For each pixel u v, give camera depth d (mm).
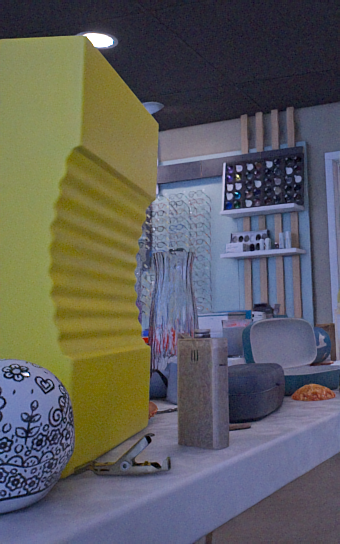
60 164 455
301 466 574
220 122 5497
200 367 520
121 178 560
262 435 555
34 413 343
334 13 3646
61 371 432
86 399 457
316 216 5036
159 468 430
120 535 345
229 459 465
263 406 640
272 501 3153
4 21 3582
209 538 1642
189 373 528
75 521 329
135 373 580
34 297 440
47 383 358
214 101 5009
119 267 603
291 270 4990
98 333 513
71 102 463
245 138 5306
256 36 3899
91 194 511
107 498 371
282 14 3633
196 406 518
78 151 465
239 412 625
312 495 3231
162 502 382
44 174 454
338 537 2595
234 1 3464
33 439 342
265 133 5321
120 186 570
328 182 5031
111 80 528
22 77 467
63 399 362
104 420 494
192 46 4003
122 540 346
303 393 782
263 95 4920
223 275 5197
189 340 533
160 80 4536
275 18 3677
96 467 427
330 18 3705
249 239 5115
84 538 320
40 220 449
